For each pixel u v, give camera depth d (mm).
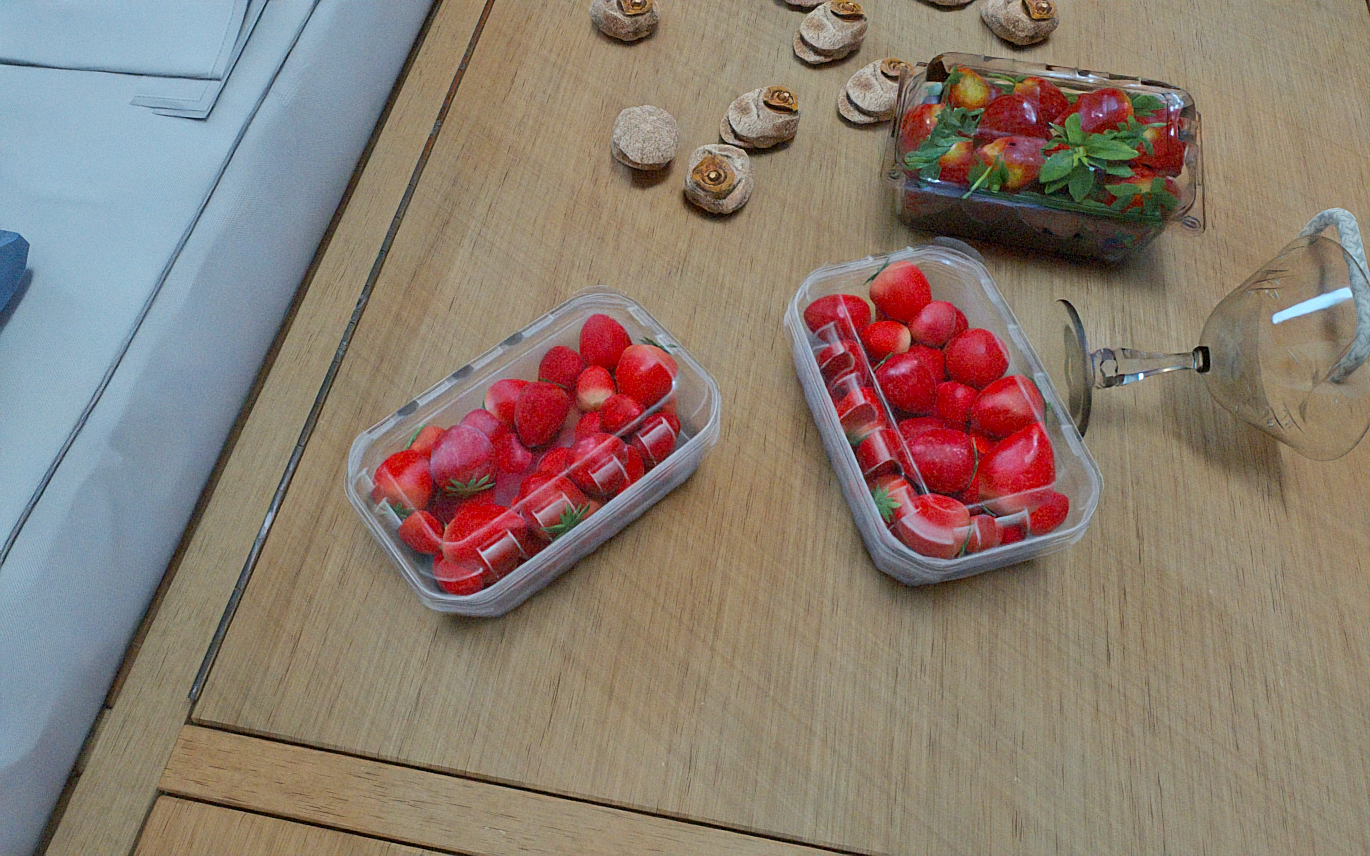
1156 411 520
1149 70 657
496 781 434
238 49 511
